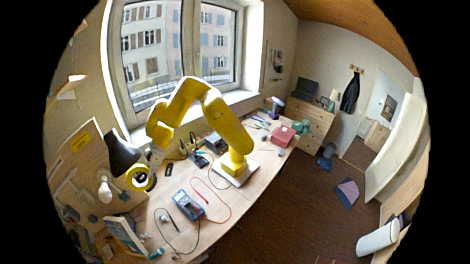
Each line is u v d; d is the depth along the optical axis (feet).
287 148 2.760
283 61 4.571
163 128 1.286
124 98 1.684
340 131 5.625
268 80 4.302
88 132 0.560
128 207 1.241
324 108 5.043
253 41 3.176
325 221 3.285
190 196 1.745
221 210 1.601
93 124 0.602
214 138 2.528
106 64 0.888
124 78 1.487
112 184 0.922
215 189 1.892
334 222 3.114
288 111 6.359
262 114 4.159
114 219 0.679
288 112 6.389
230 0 1.977
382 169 2.863
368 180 3.981
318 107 5.042
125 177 1.133
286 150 2.703
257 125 3.464
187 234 1.236
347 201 3.466
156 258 0.796
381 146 5.650
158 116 1.115
